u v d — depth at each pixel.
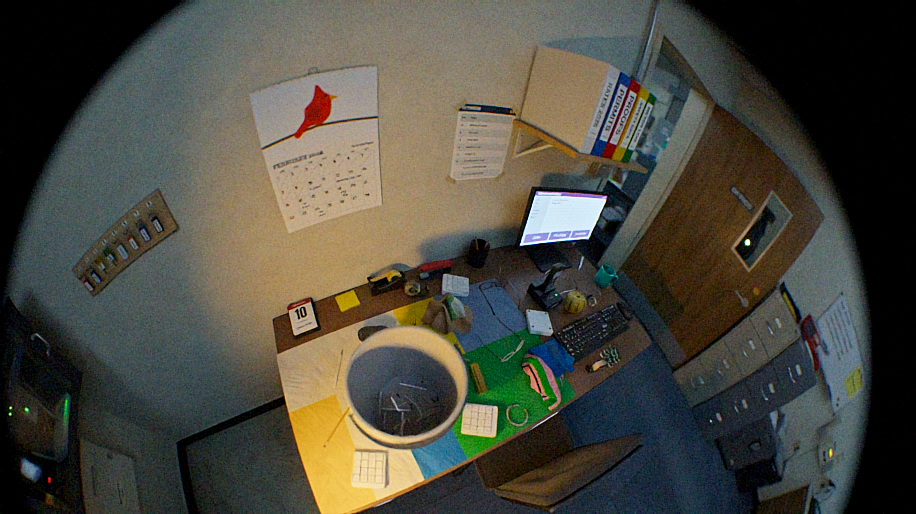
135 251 0.376
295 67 0.290
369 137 0.540
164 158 0.274
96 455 0.424
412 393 0.837
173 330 0.675
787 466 0.797
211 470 1.247
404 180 0.718
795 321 0.599
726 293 1.160
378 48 0.324
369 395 0.768
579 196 0.892
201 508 1.116
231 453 1.323
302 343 0.892
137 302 0.492
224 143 0.358
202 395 1.034
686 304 1.558
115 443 0.626
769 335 0.829
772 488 0.953
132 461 0.666
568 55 0.329
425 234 0.957
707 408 1.516
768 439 0.929
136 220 0.320
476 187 0.849
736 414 1.214
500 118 0.615
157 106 0.149
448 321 0.925
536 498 0.617
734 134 0.467
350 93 0.409
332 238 0.786
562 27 0.295
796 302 0.678
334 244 0.810
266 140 0.413
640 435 0.663
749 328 1.001
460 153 0.699
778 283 0.791
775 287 0.719
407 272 1.076
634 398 1.715
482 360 0.914
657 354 1.935
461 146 0.676
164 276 0.514
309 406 0.793
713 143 0.685
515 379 0.891
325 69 0.329
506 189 0.906
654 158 1.440
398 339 0.694
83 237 0.197
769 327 0.803
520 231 0.984
